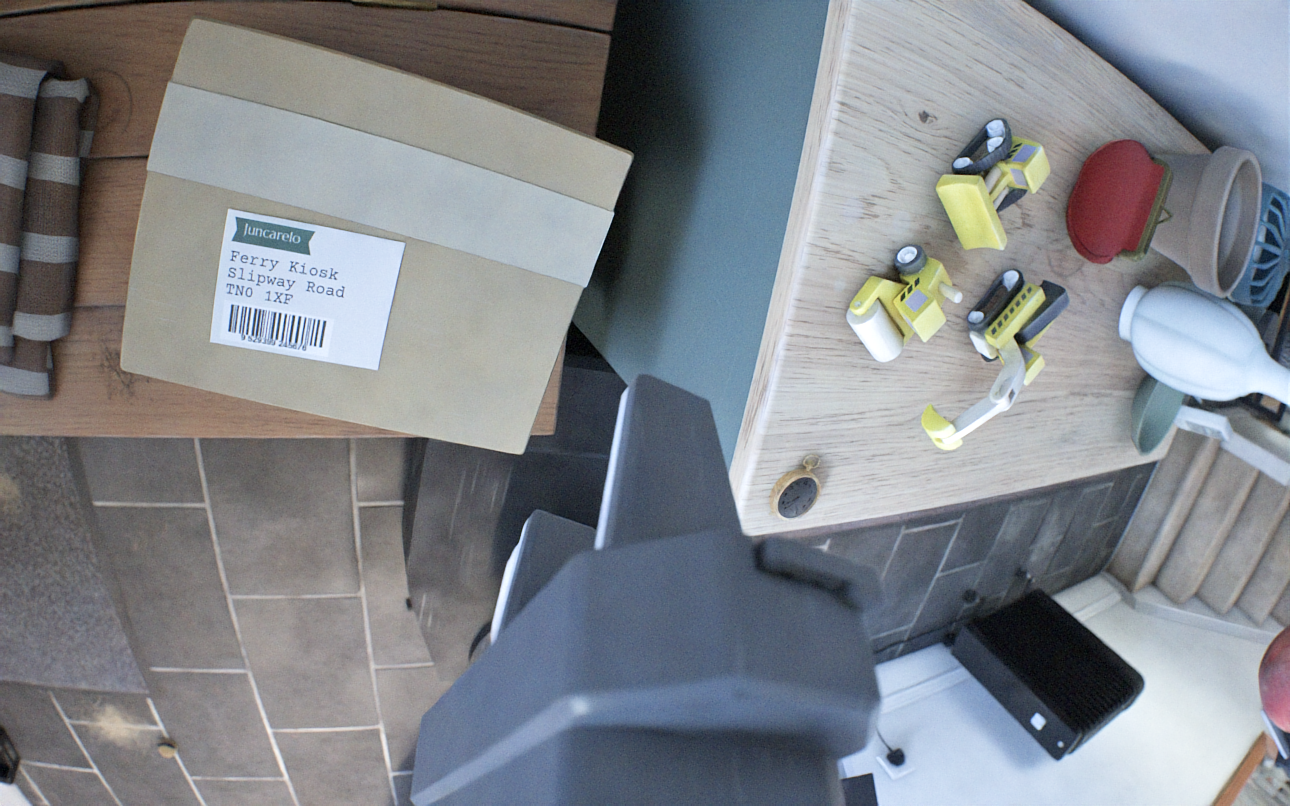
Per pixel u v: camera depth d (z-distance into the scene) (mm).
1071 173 370
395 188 314
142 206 263
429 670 1217
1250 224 347
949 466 437
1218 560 2246
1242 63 264
